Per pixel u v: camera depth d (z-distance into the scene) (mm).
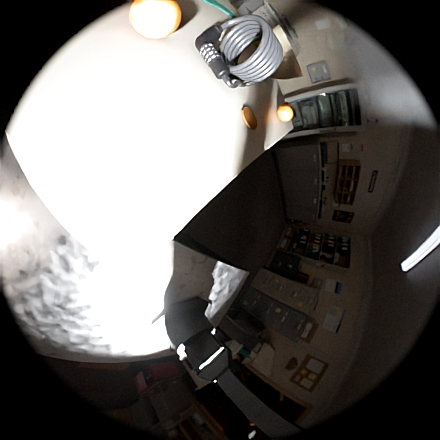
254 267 1954
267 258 2367
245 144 166
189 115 94
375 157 747
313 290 1301
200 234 1014
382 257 829
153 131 76
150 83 54
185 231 904
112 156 58
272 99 232
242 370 1600
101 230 60
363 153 891
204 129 111
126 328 125
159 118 75
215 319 347
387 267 627
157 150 83
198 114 101
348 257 1492
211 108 110
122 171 67
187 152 105
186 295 239
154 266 180
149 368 312
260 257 2055
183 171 106
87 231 51
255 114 176
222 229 1201
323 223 2481
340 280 1425
